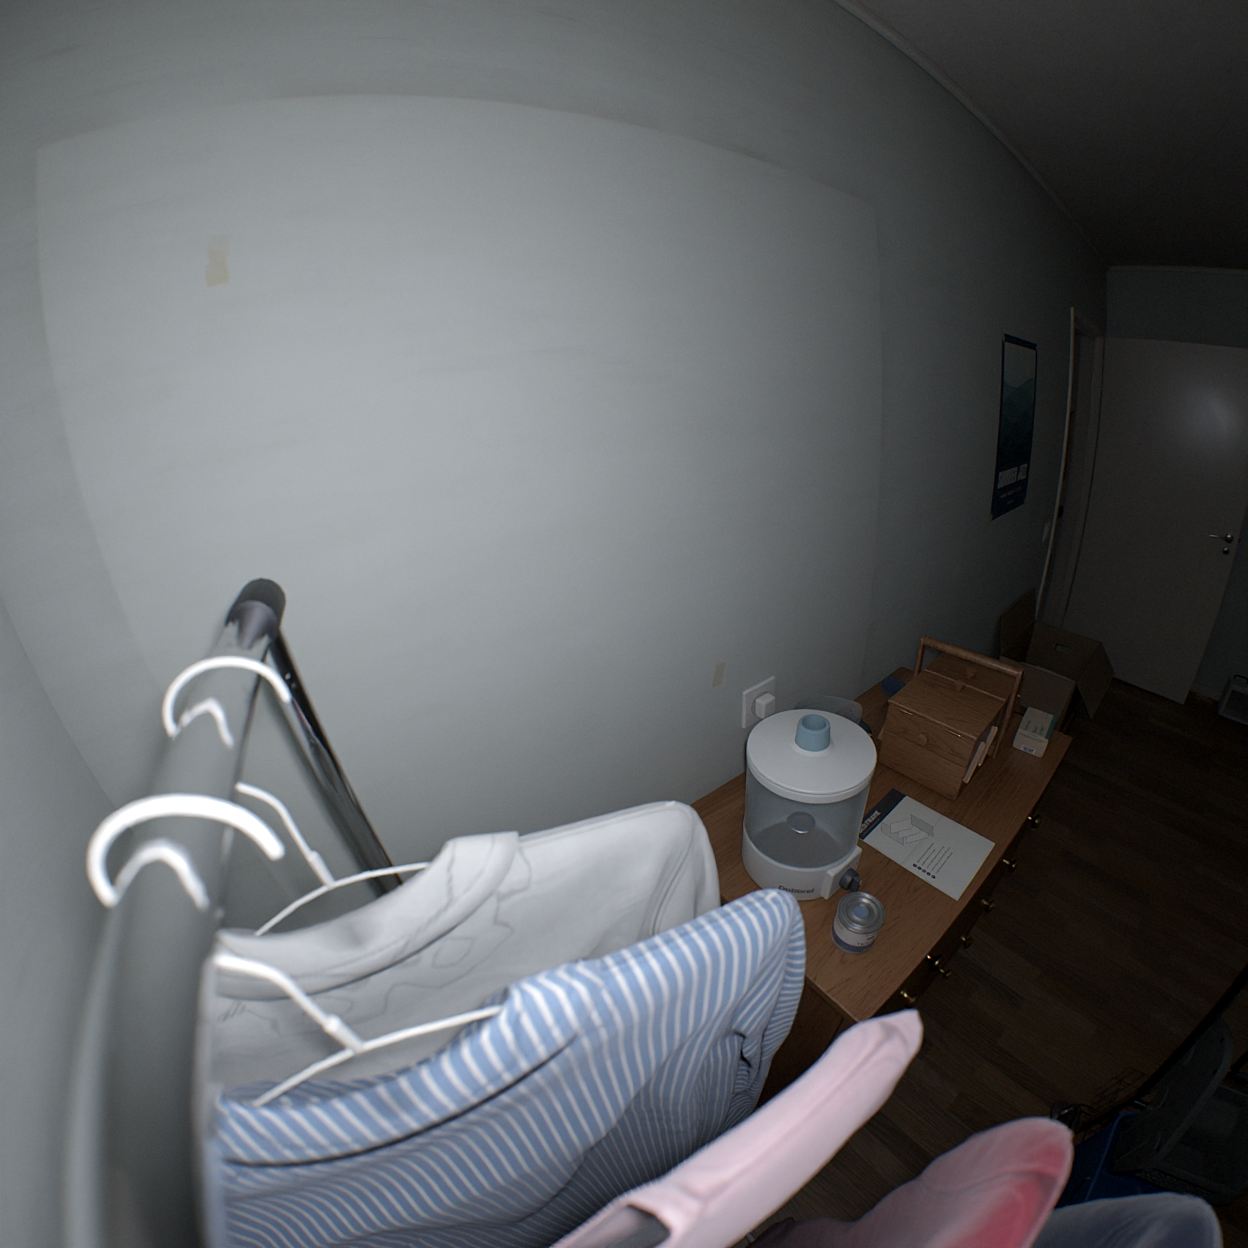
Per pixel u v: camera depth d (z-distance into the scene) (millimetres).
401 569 503
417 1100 135
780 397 721
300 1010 194
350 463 444
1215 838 1221
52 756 304
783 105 554
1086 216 1298
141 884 69
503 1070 151
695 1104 306
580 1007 168
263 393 379
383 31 295
